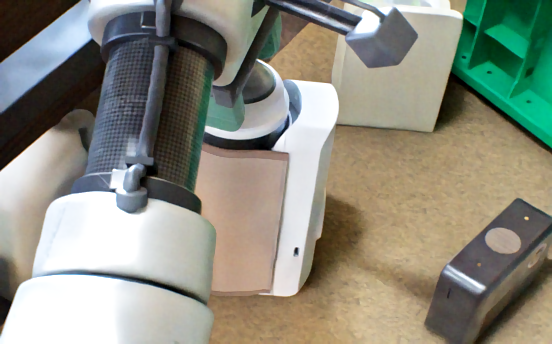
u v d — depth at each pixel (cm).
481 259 79.5
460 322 80.6
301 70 103.0
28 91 76.2
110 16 52.2
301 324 83.4
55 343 44.6
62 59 78.6
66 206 47.9
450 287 79.2
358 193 93.0
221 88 63.8
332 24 60.3
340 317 84.2
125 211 47.0
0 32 88.1
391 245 89.5
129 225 46.8
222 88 63.8
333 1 110.4
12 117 75.8
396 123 97.9
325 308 84.6
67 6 94.8
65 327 44.6
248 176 75.2
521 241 81.0
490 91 99.9
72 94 102.2
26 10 89.8
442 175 95.3
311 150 73.6
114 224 46.7
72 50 79.3
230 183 75.6
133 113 49.9
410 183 94.3
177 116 50.3
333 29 60.5
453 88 103.0
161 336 45.2
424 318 84.8
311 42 105.8
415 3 92.5
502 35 98.2
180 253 47.3
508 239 81.0
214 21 51.6
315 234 81.1
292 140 73.4
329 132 73.5
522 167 96.7
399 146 97.2
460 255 79.6
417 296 86.1
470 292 78.2
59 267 46.7
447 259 88.9
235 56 54.7
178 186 49.1
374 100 96.0
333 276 86.8
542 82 98.6
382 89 95.1
